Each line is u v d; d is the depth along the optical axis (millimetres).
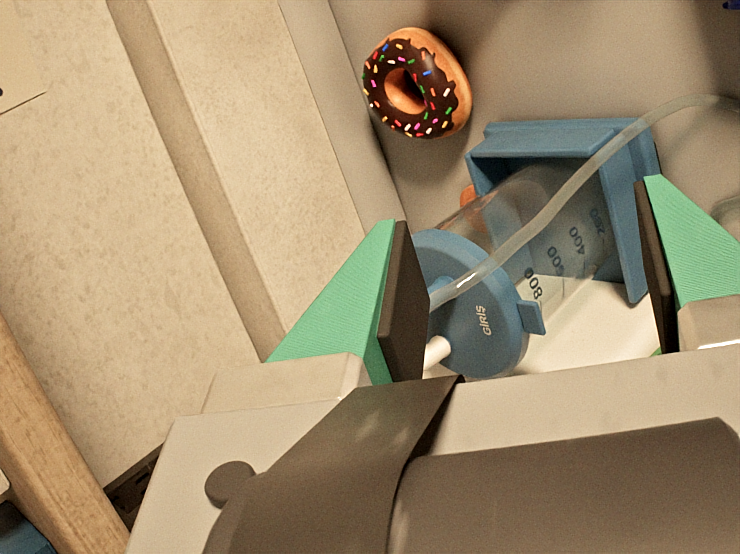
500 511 61
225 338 723
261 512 66
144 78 631
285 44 656
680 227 130
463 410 94
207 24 608
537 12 601
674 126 572
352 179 782
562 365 582
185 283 693
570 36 593
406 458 70
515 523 60
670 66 548
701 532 54
